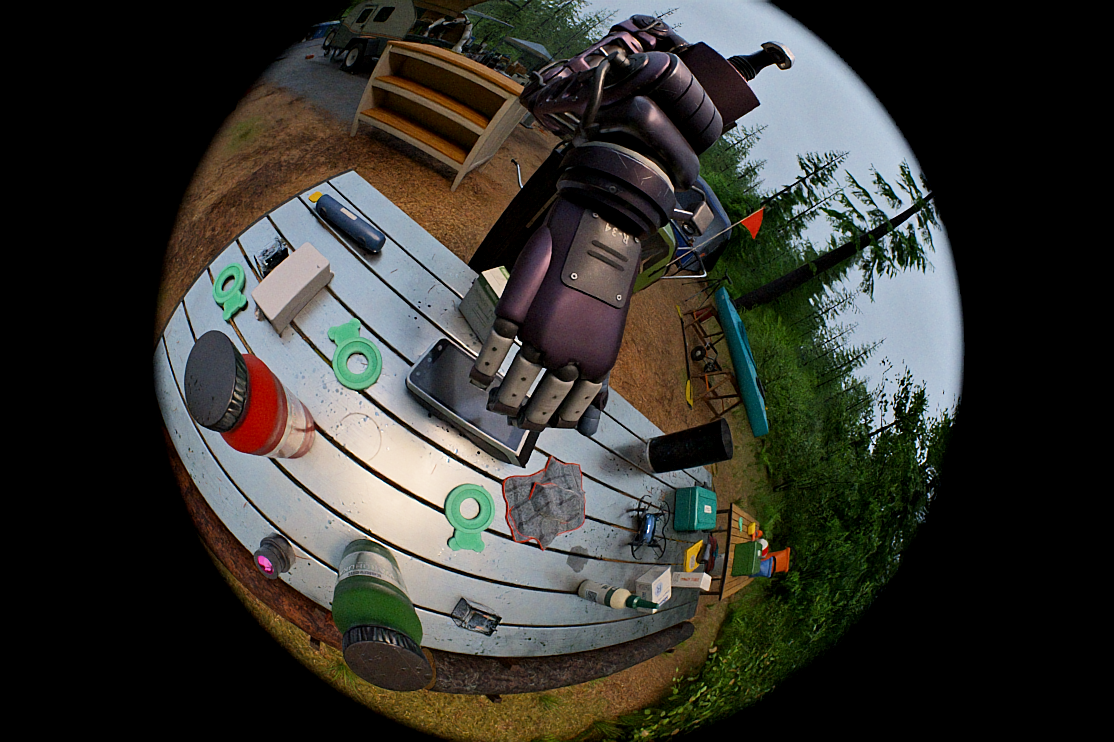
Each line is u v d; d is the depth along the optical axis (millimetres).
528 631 211
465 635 163
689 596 451
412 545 204
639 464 536
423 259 377
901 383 2477
